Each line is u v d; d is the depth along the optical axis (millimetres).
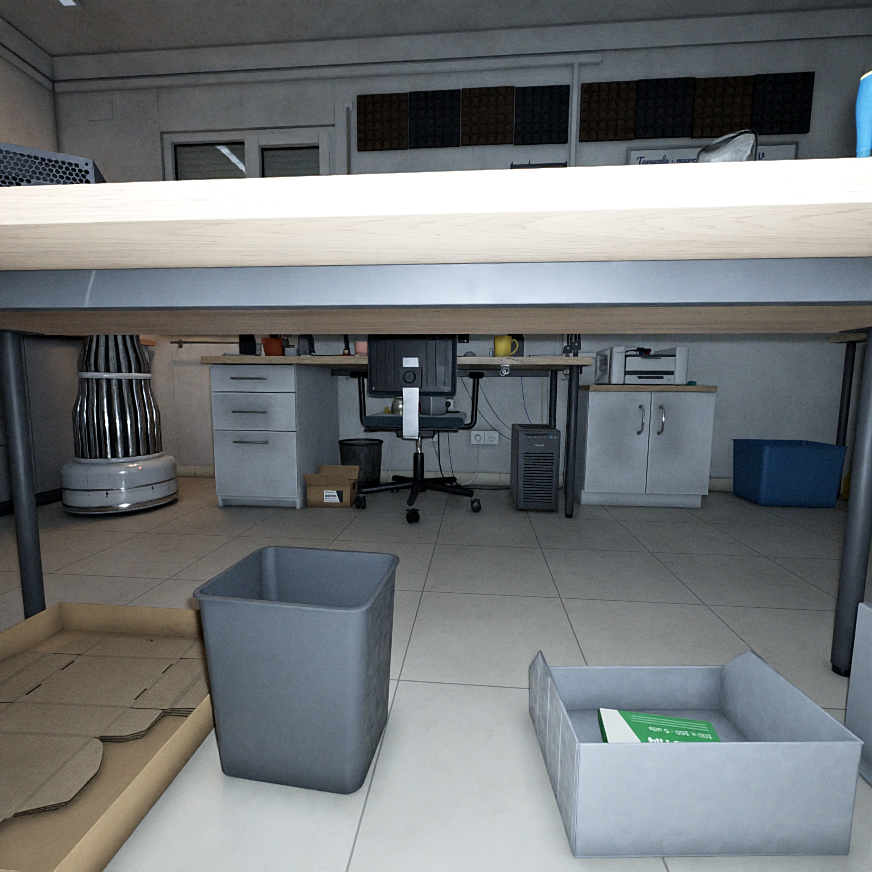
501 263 430
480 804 637
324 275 445
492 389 2690
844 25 2300
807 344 2509
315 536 1772
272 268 449
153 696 830
